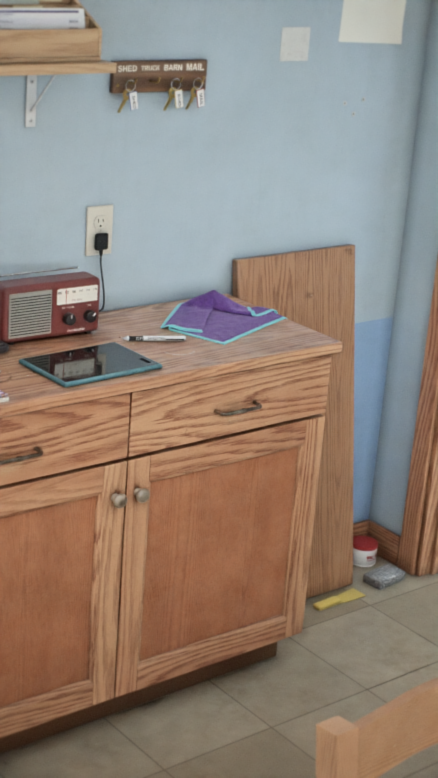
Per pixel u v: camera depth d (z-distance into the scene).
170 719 3.243
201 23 3.213
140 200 3.261
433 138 3.710
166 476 3.000
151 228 3.307
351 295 3.736
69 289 3.032
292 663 3.516
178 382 2.918
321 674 3.477
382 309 3.895
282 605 3.380
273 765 3.105
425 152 3.740
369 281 3.827
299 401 3.182
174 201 3.324
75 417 2.796
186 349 3.055
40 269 3.148
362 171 3.680
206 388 2.992
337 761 1.550
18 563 2.834
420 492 3.932
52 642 2.957
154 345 3.064
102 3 3.034
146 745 3.140
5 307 2.954
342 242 3.716
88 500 2.897
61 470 2.816
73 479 2.842
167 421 2.952
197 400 2.986
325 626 3.704
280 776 3.068
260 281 3.530
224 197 3.416
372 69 3.589
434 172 3.726
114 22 3.068
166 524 3.056
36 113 3.017
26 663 2.930
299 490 3.277
